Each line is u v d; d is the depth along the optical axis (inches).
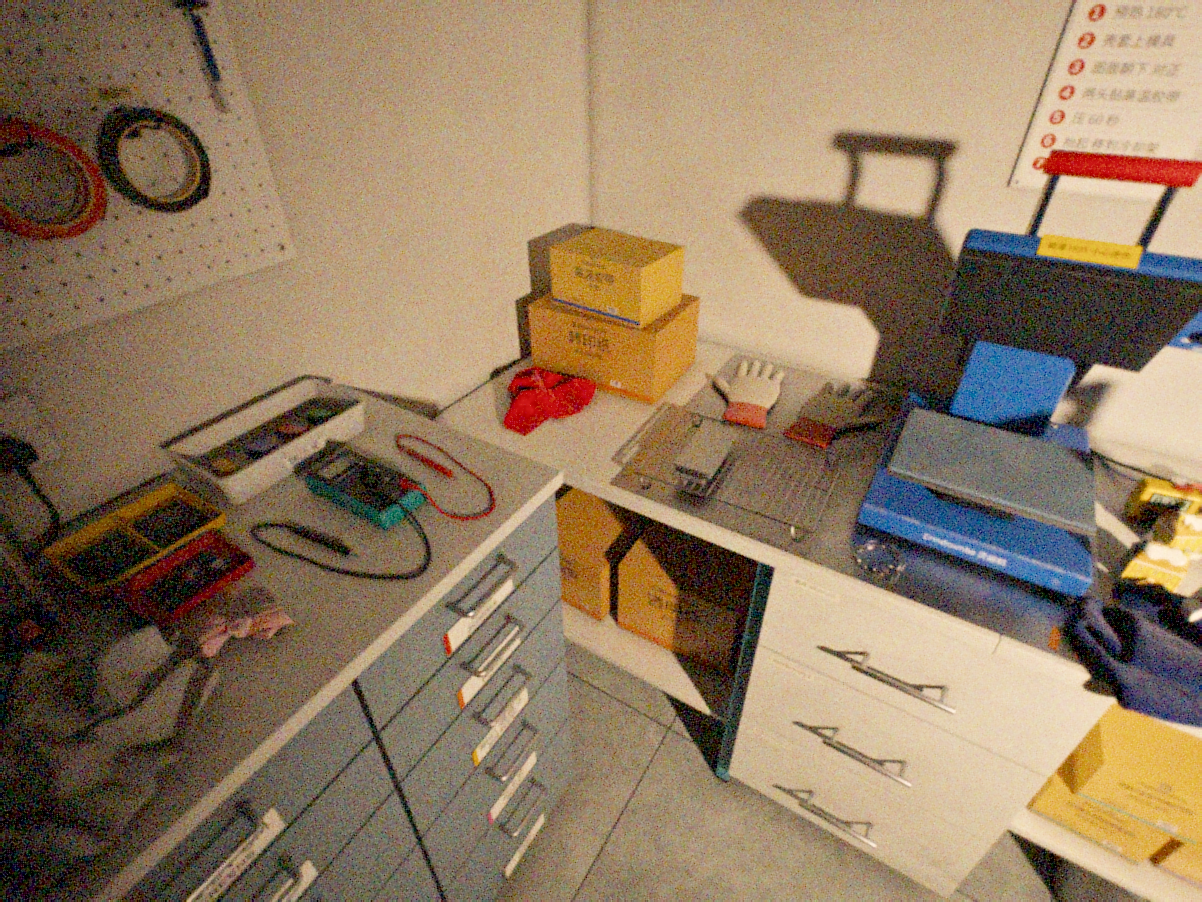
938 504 36.93
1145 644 29.17
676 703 61.25
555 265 49.10
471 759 34.99
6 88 23.16
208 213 30.38
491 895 44.19
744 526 38.37
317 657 23.56
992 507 35.71
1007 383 41.01
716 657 54.33
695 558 55.13
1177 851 36.81
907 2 39.41
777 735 46.10
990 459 36.28
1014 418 41.87
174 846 19.00
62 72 24.33
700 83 48.44
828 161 46.40
